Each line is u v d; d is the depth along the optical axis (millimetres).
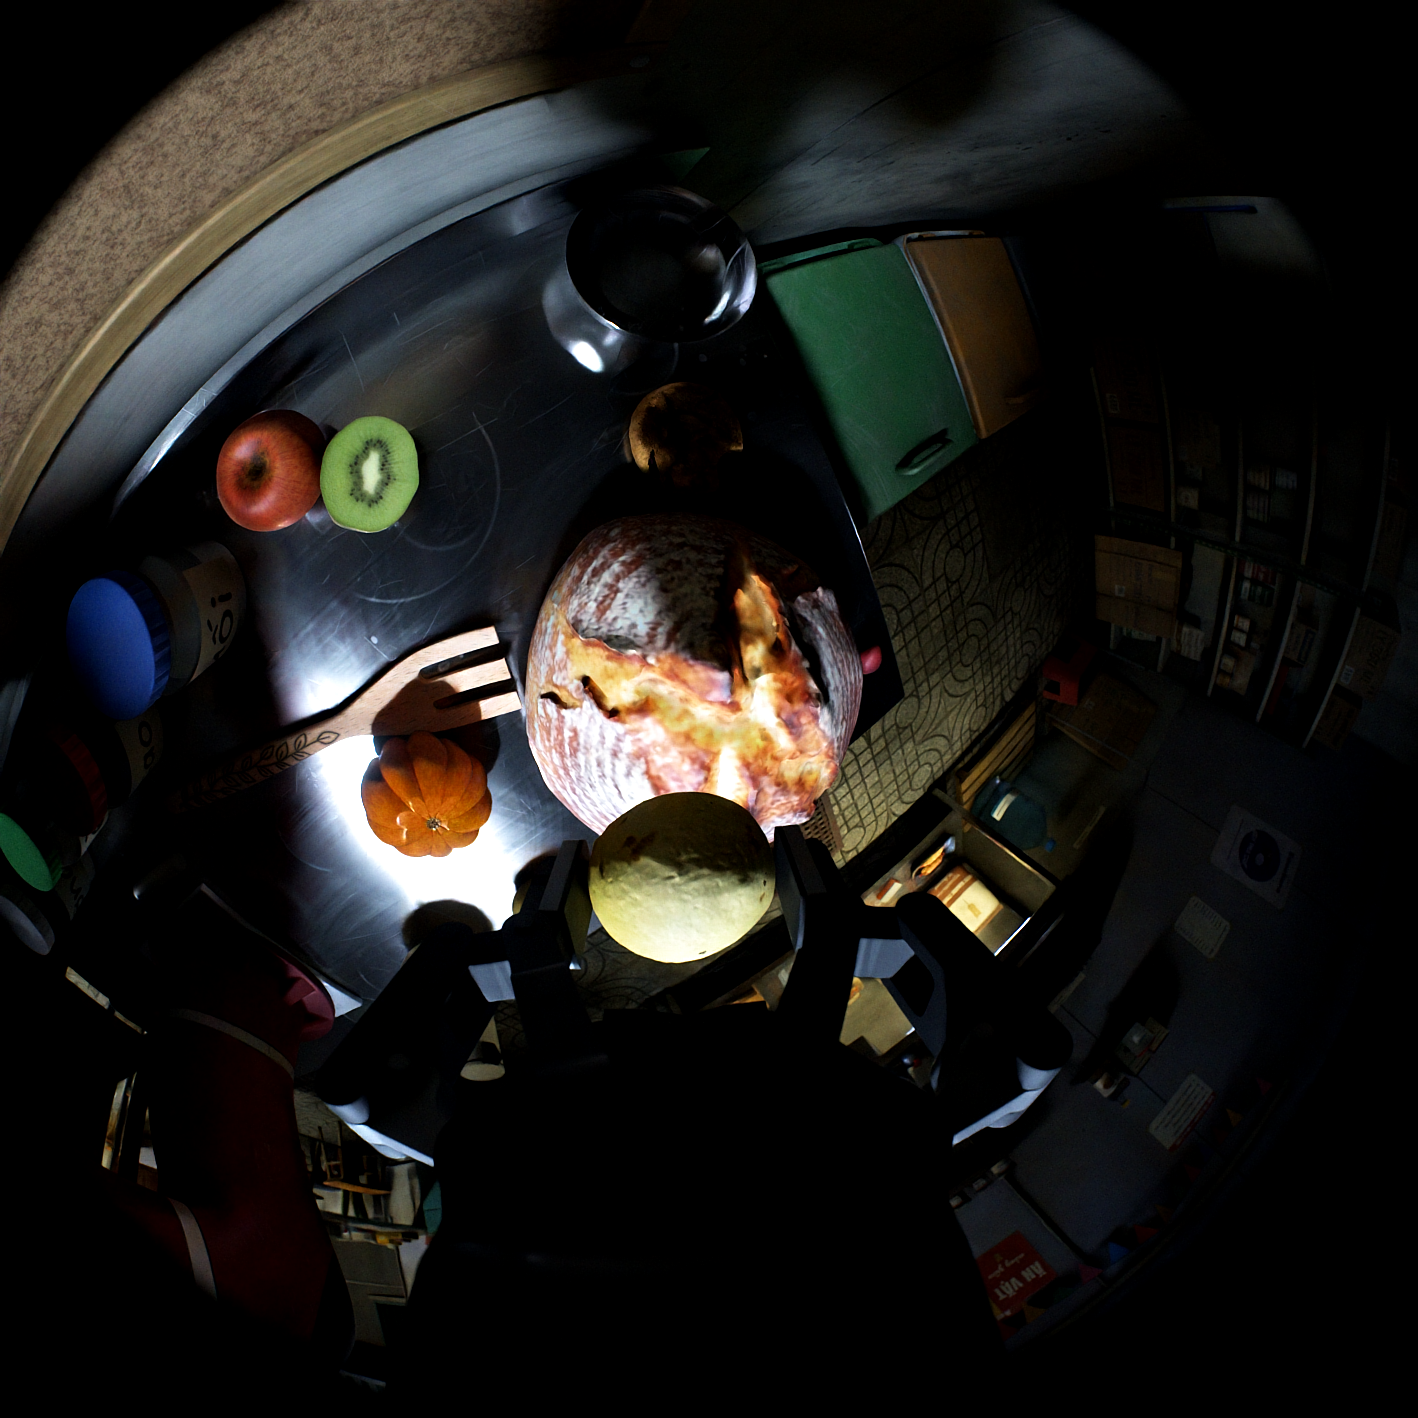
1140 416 1312
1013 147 187
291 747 236
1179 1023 796
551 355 229
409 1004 73
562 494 263
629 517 246
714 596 218
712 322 235
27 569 72
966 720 1882
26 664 98
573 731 235
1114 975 1179
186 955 210
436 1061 71
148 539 161
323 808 267
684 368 258
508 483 249
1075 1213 473
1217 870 1095
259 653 220
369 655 251
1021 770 2260
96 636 98
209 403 128
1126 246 890
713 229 204
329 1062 53
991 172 273
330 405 192
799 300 461
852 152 217
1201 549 1546
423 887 317
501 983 96
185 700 203
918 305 512
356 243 122
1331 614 742
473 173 120
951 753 1921
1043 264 558
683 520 244
